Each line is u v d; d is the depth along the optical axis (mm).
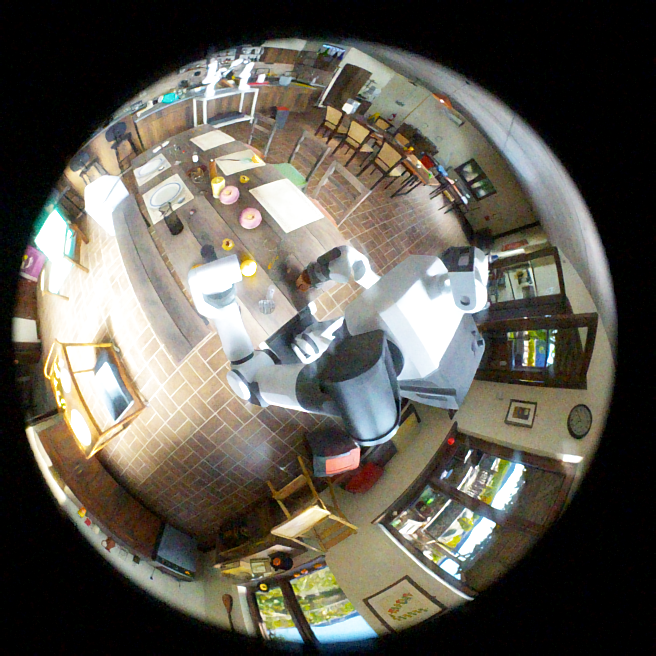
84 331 731
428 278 268
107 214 507
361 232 1905
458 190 2015
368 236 1939
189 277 290
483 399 1145
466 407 1261
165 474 1041
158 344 1165
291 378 285
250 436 1426
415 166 1484
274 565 577
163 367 1177
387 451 1410
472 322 289
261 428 1466
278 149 1544
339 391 200
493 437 785
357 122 1018
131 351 1043
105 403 711
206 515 1123
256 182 758
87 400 690
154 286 815
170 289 863
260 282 777
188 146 530
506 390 957
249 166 734
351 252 520
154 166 443
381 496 1123
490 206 2467
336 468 1171
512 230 2063
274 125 689
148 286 796
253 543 800
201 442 1256
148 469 959
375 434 220
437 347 244
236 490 1317
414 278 261
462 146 1527
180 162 542
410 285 252
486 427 915
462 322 276
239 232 739
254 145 1415
